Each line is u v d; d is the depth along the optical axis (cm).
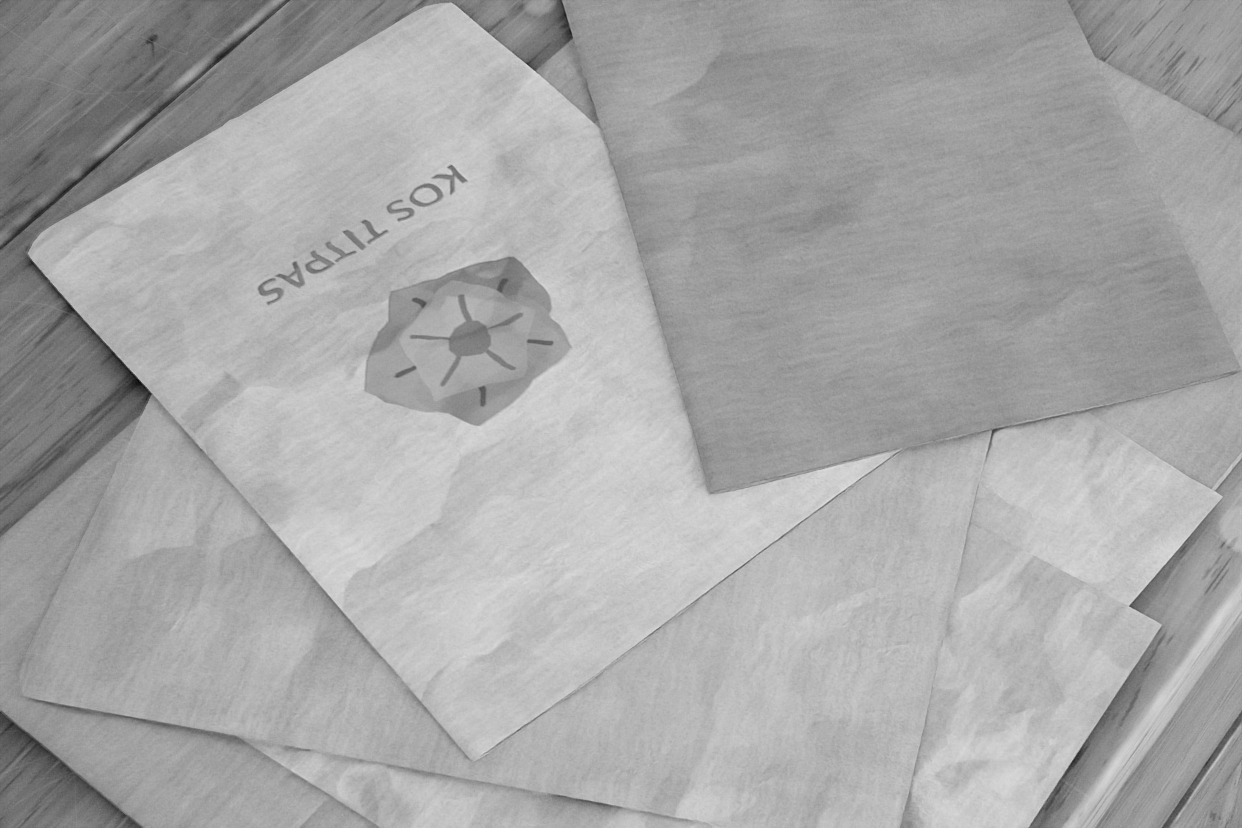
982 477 54.1
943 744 50.1
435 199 58.9
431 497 53.5
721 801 49.1
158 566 52.8
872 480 53.8
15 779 50.5
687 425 54.6
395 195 59.1
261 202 59.3
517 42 62.8
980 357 55.8
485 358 55.7
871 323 56.3
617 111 60.3
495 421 54.7
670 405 54.9
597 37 62.0
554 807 49.4
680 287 56.7
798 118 60.4
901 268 57.5
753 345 55.8
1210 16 63.1
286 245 58.2
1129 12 63.2
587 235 58.0
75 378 56.6
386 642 51.3
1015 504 53.7
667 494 53.5
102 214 59.2
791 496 53.4
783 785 49.4
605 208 58.6
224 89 61.9
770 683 50.8
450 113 60.8
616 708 50.5
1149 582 53.1
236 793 49.8
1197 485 53.9
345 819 49.5
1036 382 55.4
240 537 53.1
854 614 51.8
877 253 57.8
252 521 53.3
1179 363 55.8
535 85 61.1
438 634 51.4
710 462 53.7
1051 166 59.4
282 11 63.5
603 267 57.4
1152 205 58.5
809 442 54.1
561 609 51.8
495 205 58.7
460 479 53.8
